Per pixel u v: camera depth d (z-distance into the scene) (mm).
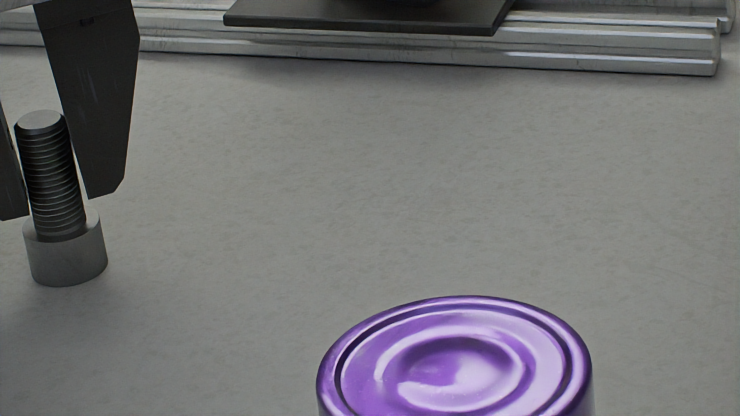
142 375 669
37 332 702
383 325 472
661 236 715
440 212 748
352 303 696
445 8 855
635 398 627
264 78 872
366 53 872
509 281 698
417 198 760
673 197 739
